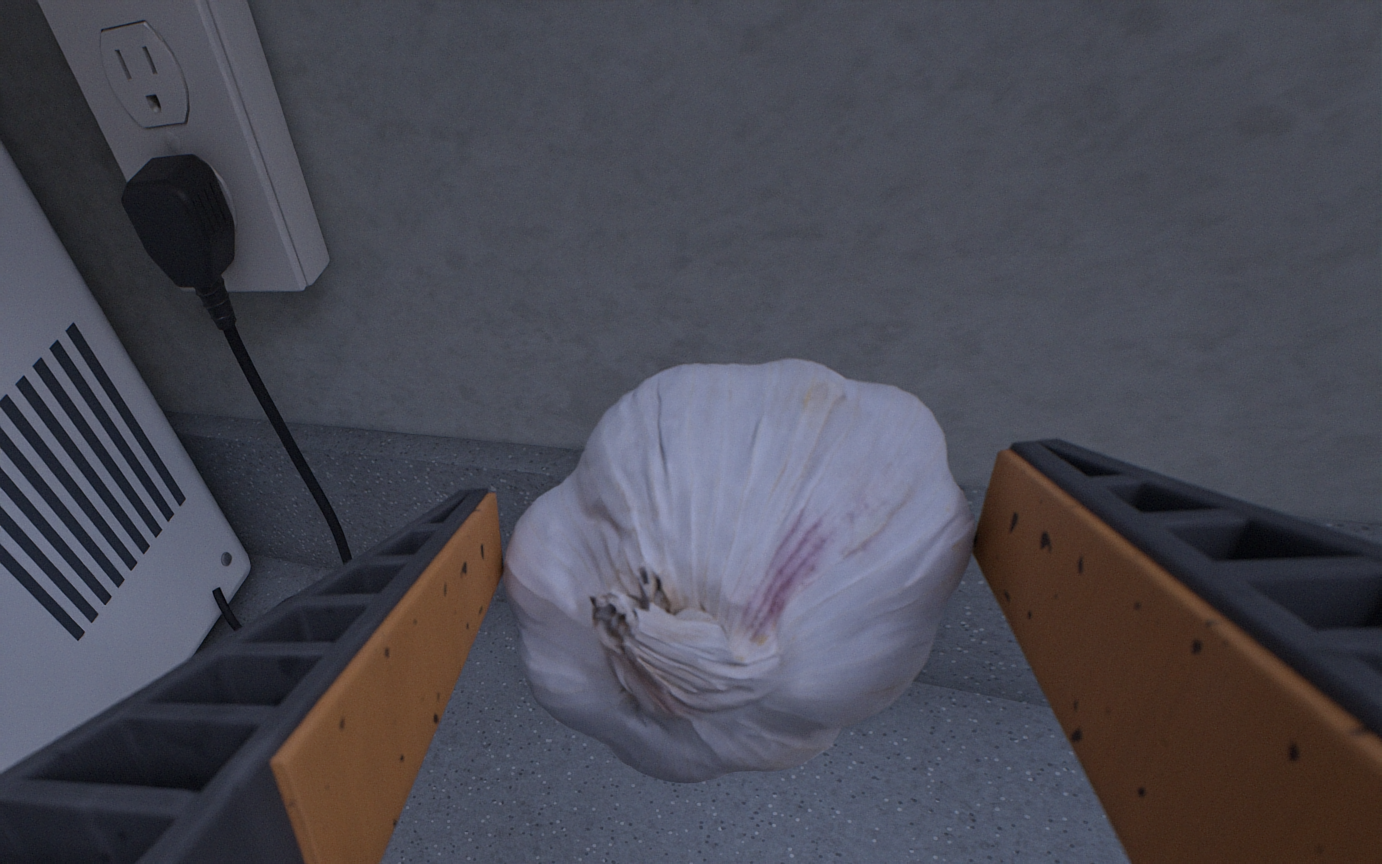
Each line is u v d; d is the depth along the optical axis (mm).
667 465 75
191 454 462
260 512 482
